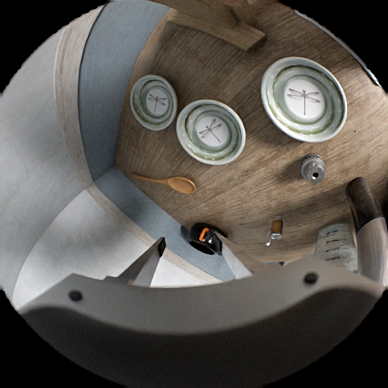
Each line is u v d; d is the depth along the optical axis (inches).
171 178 10.92
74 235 10.86
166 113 6.90
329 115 2.75
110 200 14.73
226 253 4.29
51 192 7.48
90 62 2.71
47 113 3.03
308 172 4.56
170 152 9.64
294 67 2.23
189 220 16.11
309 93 2.76
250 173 7.55
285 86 3.18
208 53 3.60
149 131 9.07
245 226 11.42
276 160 6.10
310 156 4.74
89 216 12.75
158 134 8.89
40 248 7.26
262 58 2.84
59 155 6.24
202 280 16.58
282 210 8.03
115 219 14.23
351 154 3.10
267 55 2.61
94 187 14.04
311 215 6.81
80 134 6.76
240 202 9.67
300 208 7.05
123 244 13.79
